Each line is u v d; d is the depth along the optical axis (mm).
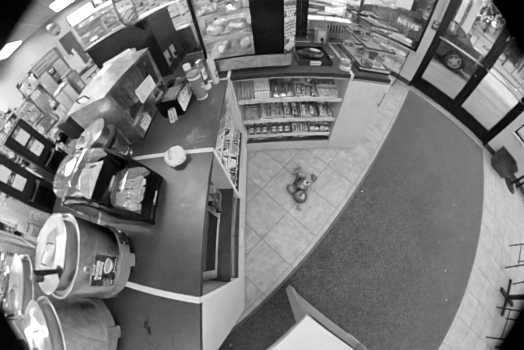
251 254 1301
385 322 907
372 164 1561
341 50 1112
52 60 1917
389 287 1037
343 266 1179
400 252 1150
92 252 341
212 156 705
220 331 570
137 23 620
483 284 761
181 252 532
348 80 989
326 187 1503
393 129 1749
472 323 616
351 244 1249
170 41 996
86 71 2061
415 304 915
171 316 429
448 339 646
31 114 2184
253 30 750
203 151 717
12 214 375
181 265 511
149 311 434
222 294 676
